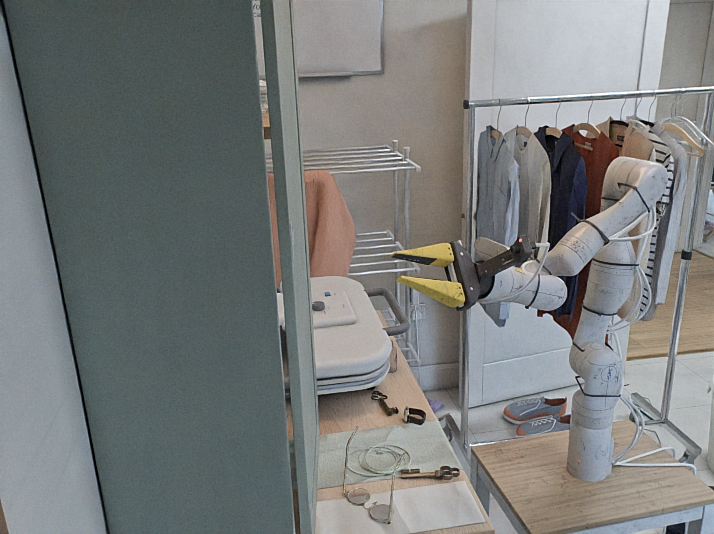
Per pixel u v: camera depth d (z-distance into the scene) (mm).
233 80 468
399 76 2919
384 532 1280
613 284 1399
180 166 481
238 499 583
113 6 441
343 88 2894
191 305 517
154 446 552
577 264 1294
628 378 3509
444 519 1309
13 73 442
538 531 1396
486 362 3224
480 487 1687
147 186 482
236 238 506
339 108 2919
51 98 452
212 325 526
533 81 2837
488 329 3167
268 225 507
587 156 2447
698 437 2992
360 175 3034
